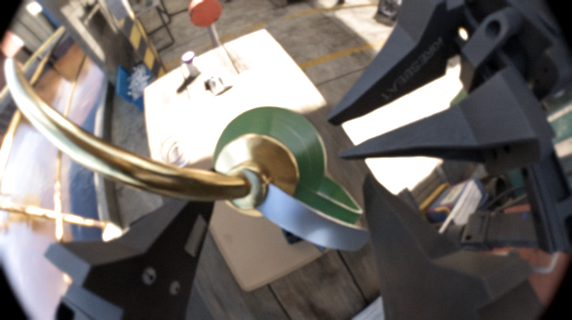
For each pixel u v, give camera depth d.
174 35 2.036
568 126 0.269
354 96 0.084
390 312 0.057
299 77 0.526
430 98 1.553
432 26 0.053
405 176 1.303
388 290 0.063
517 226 0.139
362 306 0.320
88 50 1.039
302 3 2.147
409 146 0.065
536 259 0.166
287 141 0.110
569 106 0.305
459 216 0.353
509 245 0.150
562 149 0.252
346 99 0.088
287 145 0.109
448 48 0.065
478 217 0.235
